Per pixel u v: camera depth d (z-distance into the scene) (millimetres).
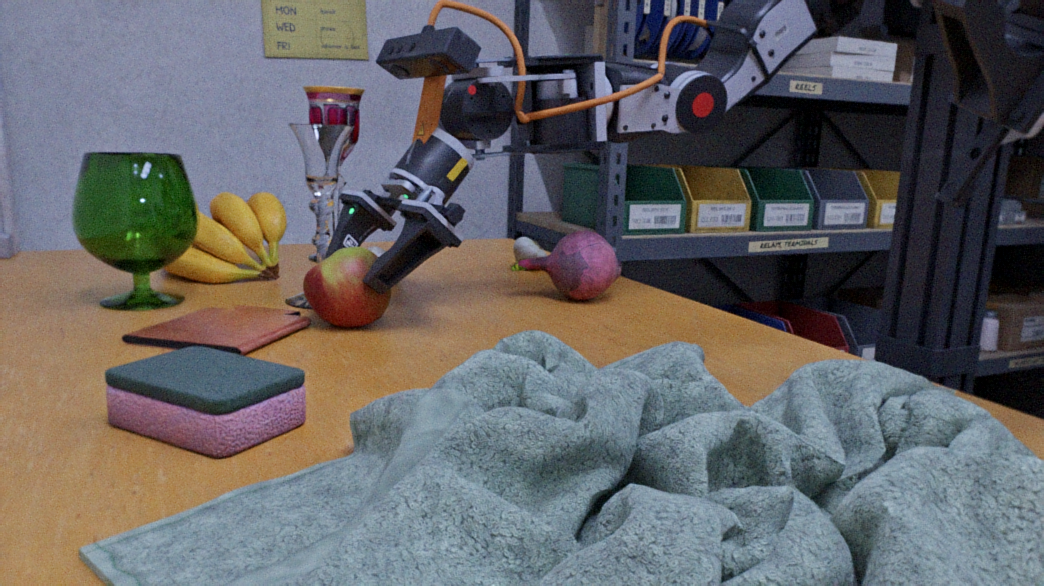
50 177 1438
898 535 238
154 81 1478
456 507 283
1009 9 375
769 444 310
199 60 1503
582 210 1578
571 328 685
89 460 386
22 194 1425
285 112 1588
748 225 1585
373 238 1718
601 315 739
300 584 252
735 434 317
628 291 859
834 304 2029
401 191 673
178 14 1473
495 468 314
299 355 575
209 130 1535
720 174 1656
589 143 732
